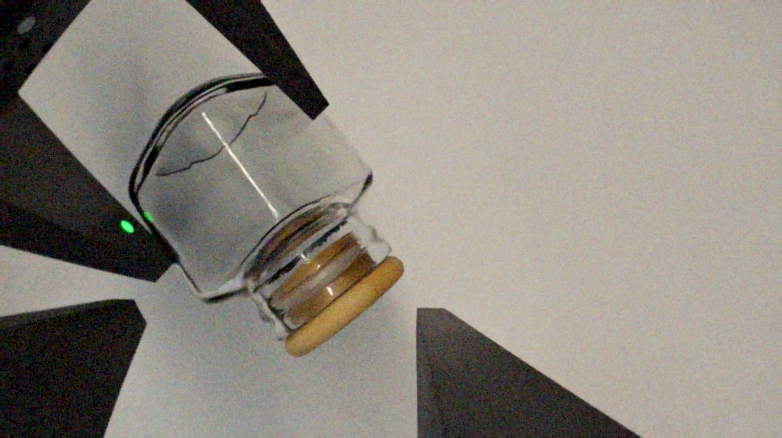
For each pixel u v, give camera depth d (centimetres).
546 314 27.7
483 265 28.1
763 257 27.3
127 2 31.1
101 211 12.6
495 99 29.1
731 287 27.2
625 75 28.9
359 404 27.6
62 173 12.1
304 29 30.1
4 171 9.8
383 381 27.7
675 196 28.0
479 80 29.3
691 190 28.0
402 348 27.9
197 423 27.9
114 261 12.2
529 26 29.5
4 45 9.9
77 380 8.8
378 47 29.8
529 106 29.0
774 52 28.6
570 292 27.7
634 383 27.0
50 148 12.4
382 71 29.6
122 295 28.9
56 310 9.0
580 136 28.6
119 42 30.8
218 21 9.7
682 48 28.9
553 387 5.1
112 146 30.0
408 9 30.0
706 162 28.1
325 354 28.0
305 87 12.3
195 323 28.5
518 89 29.1
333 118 29.4
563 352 27.4
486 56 29.4
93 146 30.1
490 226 28.4
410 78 29.5
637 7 29.4
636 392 26.9
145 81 30.3
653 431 26.6
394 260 13.9
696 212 27.8
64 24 11.7
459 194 28.6
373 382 27.7
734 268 27.3
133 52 30.6
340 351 28.0
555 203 28.3
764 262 27.2
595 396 27.0
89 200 12.5
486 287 28.0
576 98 28.9
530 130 28.8
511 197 28.5
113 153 29.9
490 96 29.1
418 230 28.5
